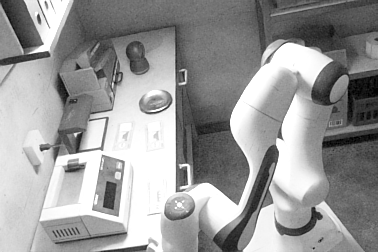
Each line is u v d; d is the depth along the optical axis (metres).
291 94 0.987
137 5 2.290
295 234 1.372
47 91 1.763
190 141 2.602
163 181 1.499
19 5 0.991
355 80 2.554
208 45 2.445
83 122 1.628
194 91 2.639
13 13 1.002
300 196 1.184
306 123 1.144
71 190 1.429
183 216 0.956
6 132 1.401
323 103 1.014
